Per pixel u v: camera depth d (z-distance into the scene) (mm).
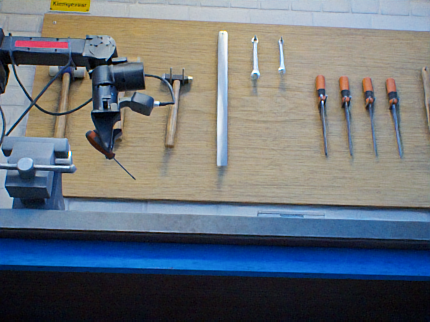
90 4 2506
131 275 1519
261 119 2305
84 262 1317
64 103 2248
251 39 2457
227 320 1829
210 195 2163
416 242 1347
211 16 2524
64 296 1654
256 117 2307
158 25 2459
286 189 2190
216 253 1343
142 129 2257
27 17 2468
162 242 1346
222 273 1341
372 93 2359
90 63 1591
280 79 2385
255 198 2168
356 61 2442
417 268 1355
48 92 2299
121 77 1527
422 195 2211
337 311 1753
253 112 2315
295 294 1632
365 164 2251
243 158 2232
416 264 1359
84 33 2421
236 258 1340
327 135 2292
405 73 2431
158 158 2211
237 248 1350
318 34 2487
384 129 2318
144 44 2416
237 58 2414
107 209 2144
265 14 2543
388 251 1368
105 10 2504
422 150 2289
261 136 2274
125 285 1580
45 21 2434
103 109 1458
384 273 1346
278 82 2378
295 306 1716
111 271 1333
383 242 1344
